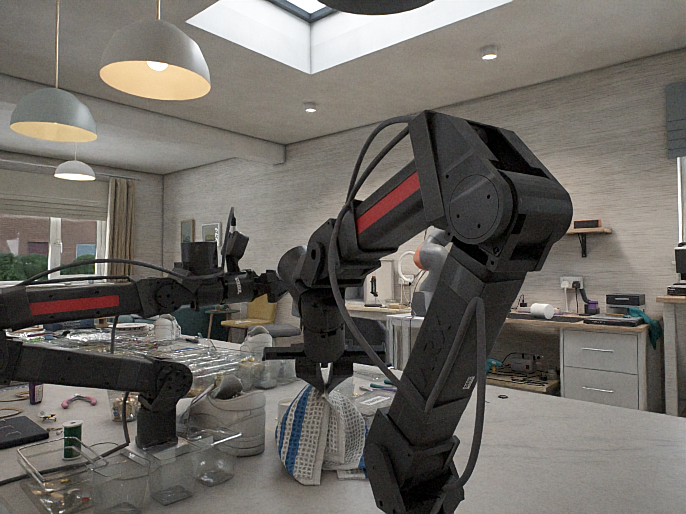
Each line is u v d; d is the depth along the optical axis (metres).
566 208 0.384
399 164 4.496
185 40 1.343
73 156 6.075
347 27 3.282
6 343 0.650
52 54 3.166
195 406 0.839
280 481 0.695
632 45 3.053
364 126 4.777
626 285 3.270
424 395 0.430
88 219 6.448
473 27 2.820
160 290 0.780
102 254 6.755
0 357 0.645
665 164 3.139
